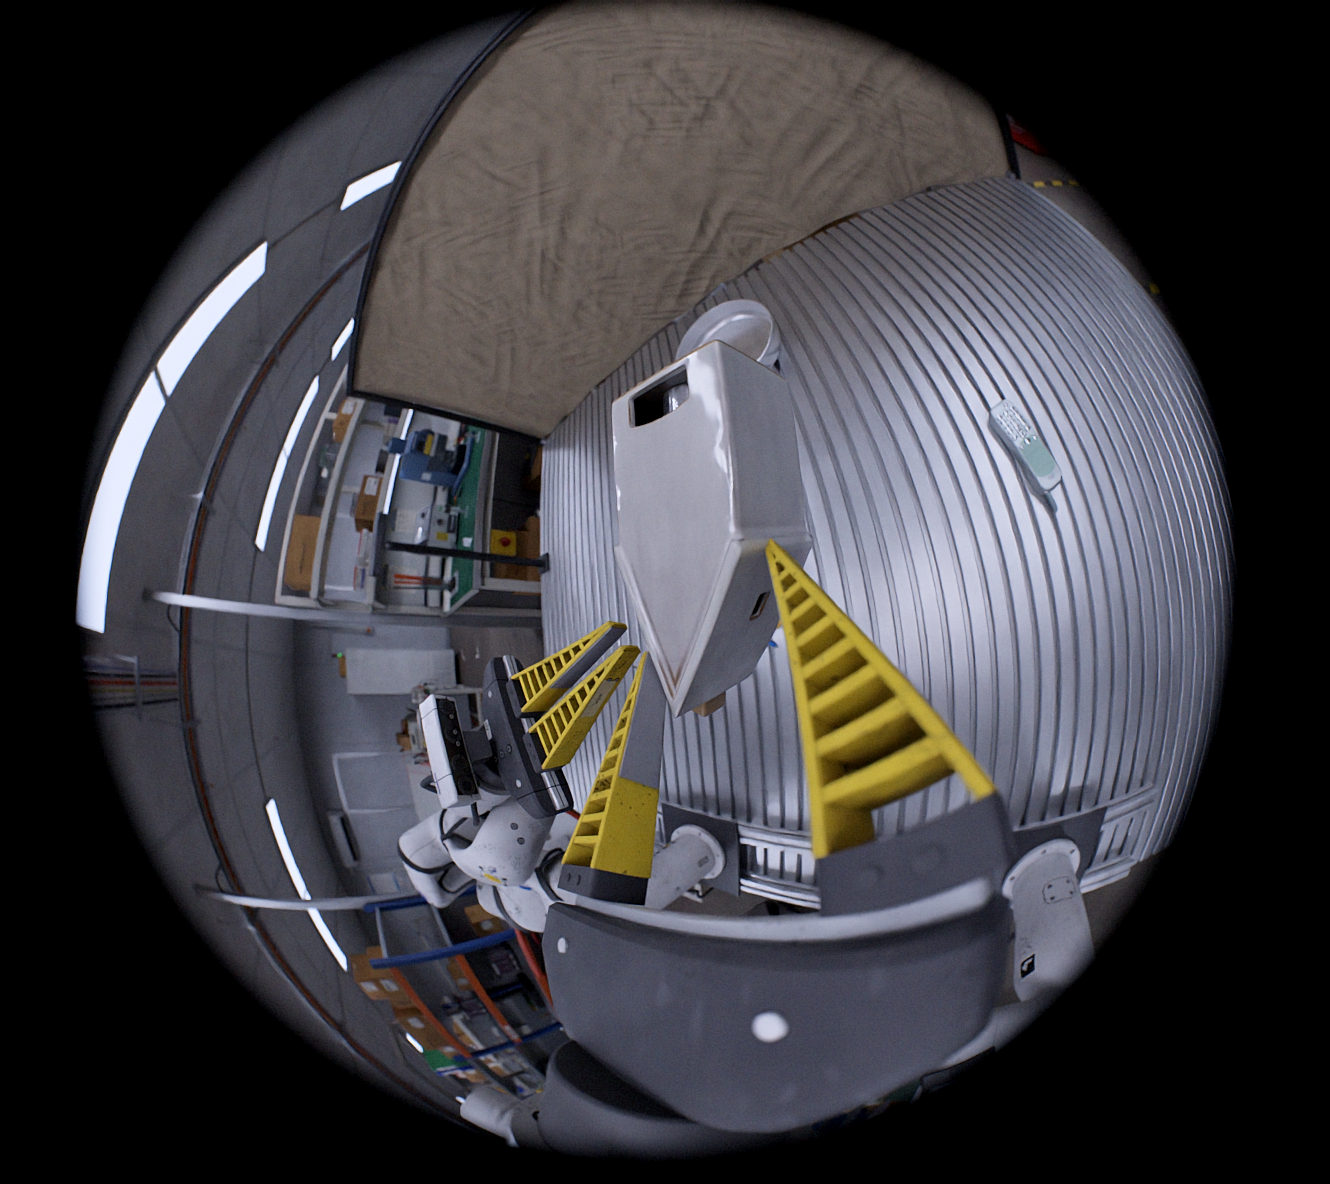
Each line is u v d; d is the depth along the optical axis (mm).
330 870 1920
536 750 212
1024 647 224
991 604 265
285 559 989
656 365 737
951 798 253
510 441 2276
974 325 241
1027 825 149
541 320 647
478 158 194
